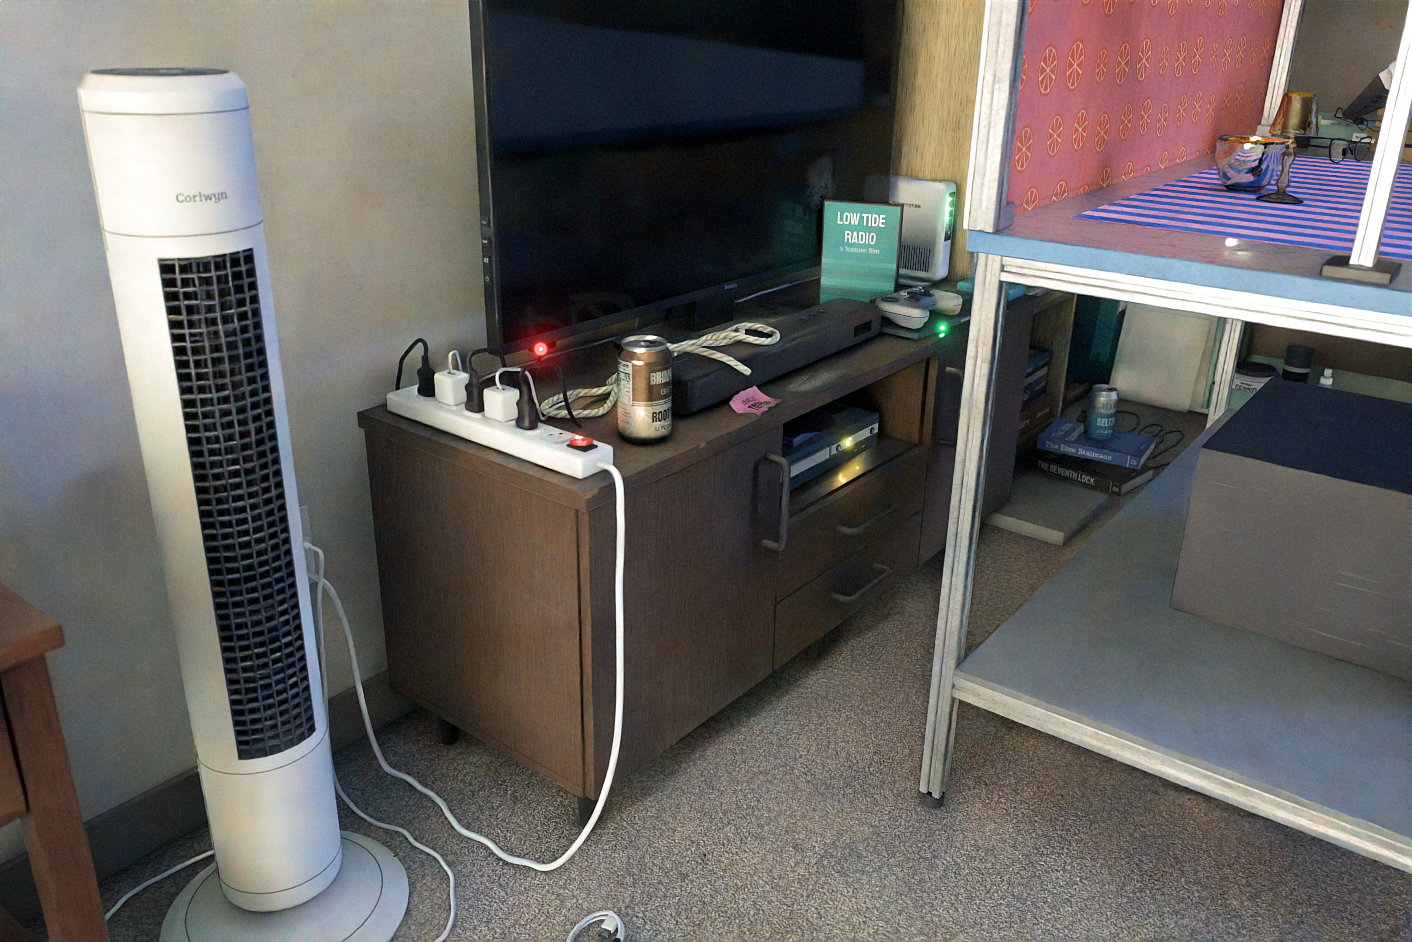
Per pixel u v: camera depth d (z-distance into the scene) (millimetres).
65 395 1240
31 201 1166
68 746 1342
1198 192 1568
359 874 1382
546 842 1487
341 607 1486
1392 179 1047
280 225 1391
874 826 1529
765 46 1710
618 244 1562
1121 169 1648
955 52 2111
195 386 1047
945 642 1478
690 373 1457
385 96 1462
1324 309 1093
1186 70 1781
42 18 1133
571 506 1258
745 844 1491
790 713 1767
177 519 1098
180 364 1066
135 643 1376
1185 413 3120
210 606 1130
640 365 1334
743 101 1701
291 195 1393
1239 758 1309
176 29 1237
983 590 2152
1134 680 1456
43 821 889
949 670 1479
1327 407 1705
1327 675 1477
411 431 1407
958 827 1530
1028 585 2174
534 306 1466
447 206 1583
